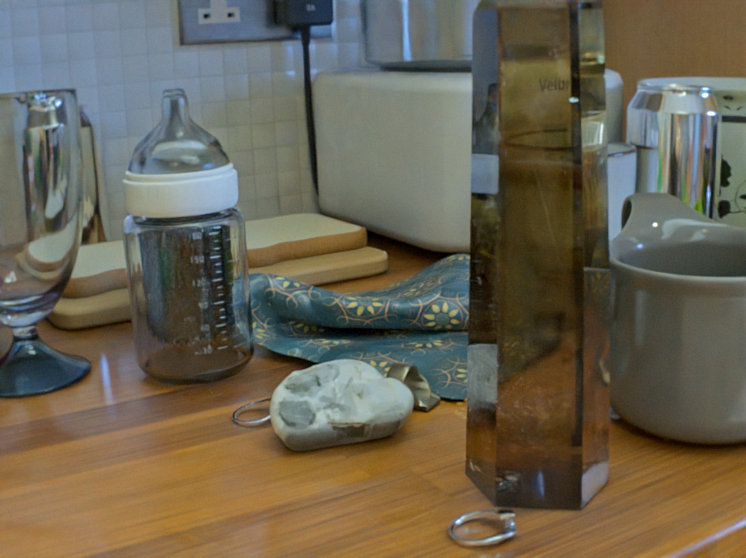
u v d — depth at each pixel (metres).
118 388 0.459
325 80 0.772
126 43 0.763
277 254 0.649
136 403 0.439
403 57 0.905
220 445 0.390
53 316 0.560
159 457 0.380
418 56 0.914
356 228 0.691
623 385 0.378
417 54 0.913
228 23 0.797
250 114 0.836
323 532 0.317
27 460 0.377
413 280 0.575
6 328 0.567
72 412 0.429
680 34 0.910
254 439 0.396
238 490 0.350
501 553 0.299
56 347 0.527
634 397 0.373
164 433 0.404
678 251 0.423
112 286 0.592
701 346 0.349
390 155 0.705
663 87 0.598
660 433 0.369
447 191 0.670
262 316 0.521
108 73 0.760
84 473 0.365
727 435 0.356
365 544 0.309
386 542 0.310
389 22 0.889
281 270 0.628
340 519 0.326
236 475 0.362
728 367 0.348
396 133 0.693
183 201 0.435
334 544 0.309
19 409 0.434
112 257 0.629
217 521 0.326
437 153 0.666
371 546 0.307
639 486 0.339
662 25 0.928
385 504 0.336
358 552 0.304
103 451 0.386
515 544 0.305
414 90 0.666
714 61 0.879
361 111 0.729
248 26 0.807
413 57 0.911
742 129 0.633
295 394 0.381
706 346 0.348
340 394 0.383
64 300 0.574
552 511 0.325
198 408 0.431
